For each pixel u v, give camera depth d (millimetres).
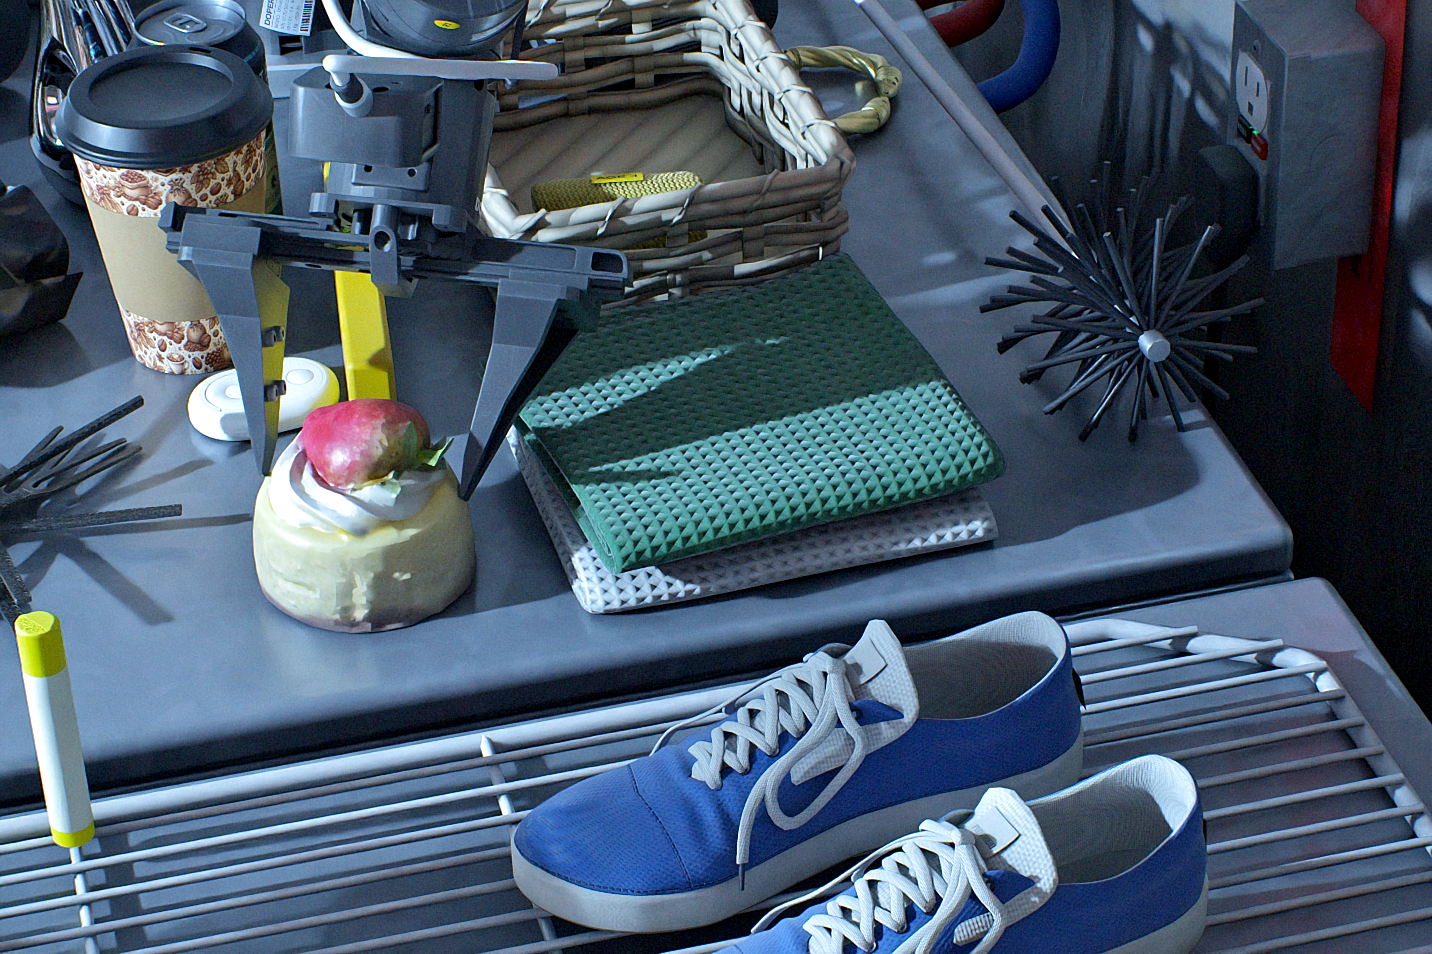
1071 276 1265
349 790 1134
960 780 1089
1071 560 1245
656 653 1212
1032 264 1304
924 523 1245
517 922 1089
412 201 1225
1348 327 1483
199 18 1406
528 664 1204
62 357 1384
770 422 1269
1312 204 1428
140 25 1408
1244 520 1263
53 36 1443
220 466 1314
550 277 1230
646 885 1053
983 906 999
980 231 1446
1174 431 1314
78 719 1185
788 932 1011
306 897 1103
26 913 1087
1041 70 1725
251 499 1295
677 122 1523
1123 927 1022
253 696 1192
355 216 1245
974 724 1078
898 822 1089
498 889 1089
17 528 1267
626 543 1205
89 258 1450
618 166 1491
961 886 996
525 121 1518
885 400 1279
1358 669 1186
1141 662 1193
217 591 1245
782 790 1066
